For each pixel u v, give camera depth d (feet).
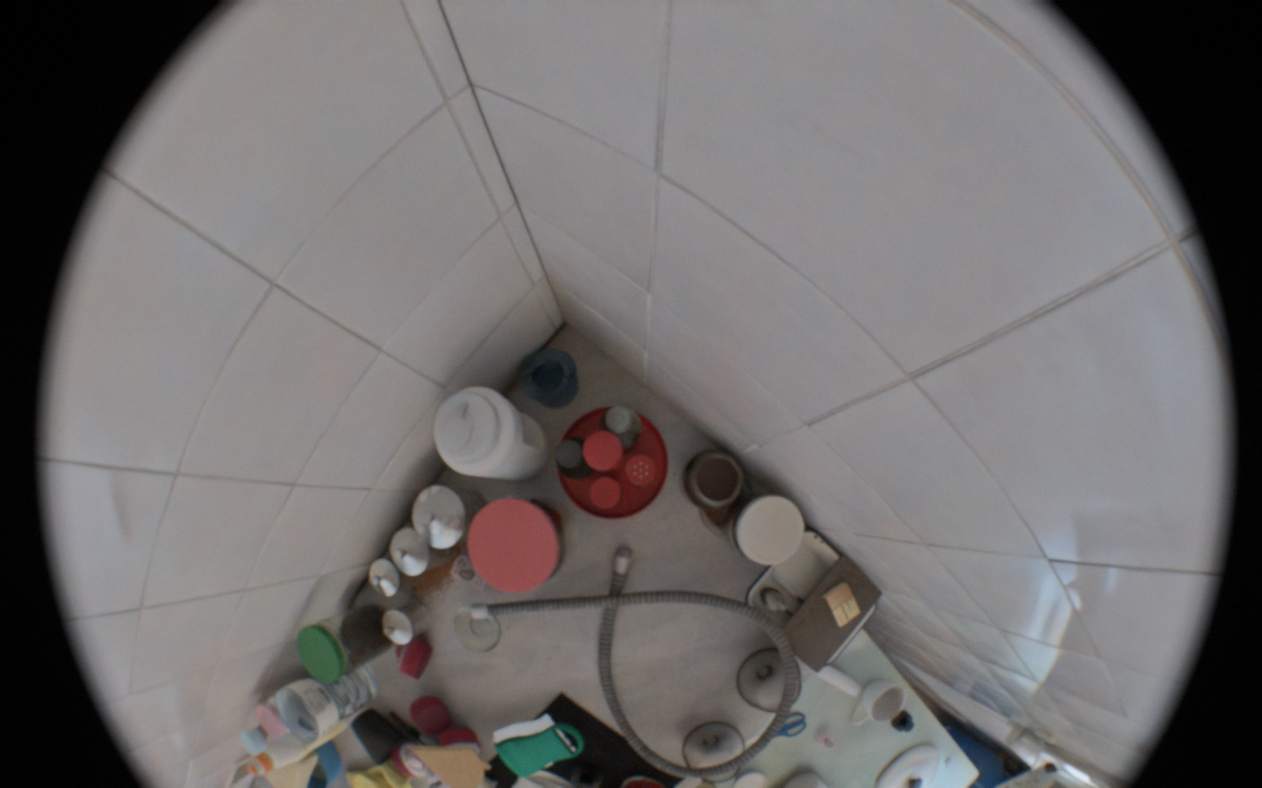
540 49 0.482
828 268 0.559
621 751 1.964
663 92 0.459
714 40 0.327
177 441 0.562
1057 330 0.297
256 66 0.277
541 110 0.654
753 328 0.889
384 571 1.793
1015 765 3.271
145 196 0.251
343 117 0.502
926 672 3.081
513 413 1.517
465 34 0.512
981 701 2.149
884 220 0.405
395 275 0.971
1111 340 0.233
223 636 0.996
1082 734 0.872
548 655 2.034
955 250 0.353
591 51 0.440
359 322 0.965
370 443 1.380
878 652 2.534
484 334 1.604
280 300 0.675
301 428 0.988
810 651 1.878
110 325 0.294
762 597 2.031
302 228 0.610
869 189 0.383
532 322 1.884
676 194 0.664
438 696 1.999
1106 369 0.258
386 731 1.805
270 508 1.018
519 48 0.499
